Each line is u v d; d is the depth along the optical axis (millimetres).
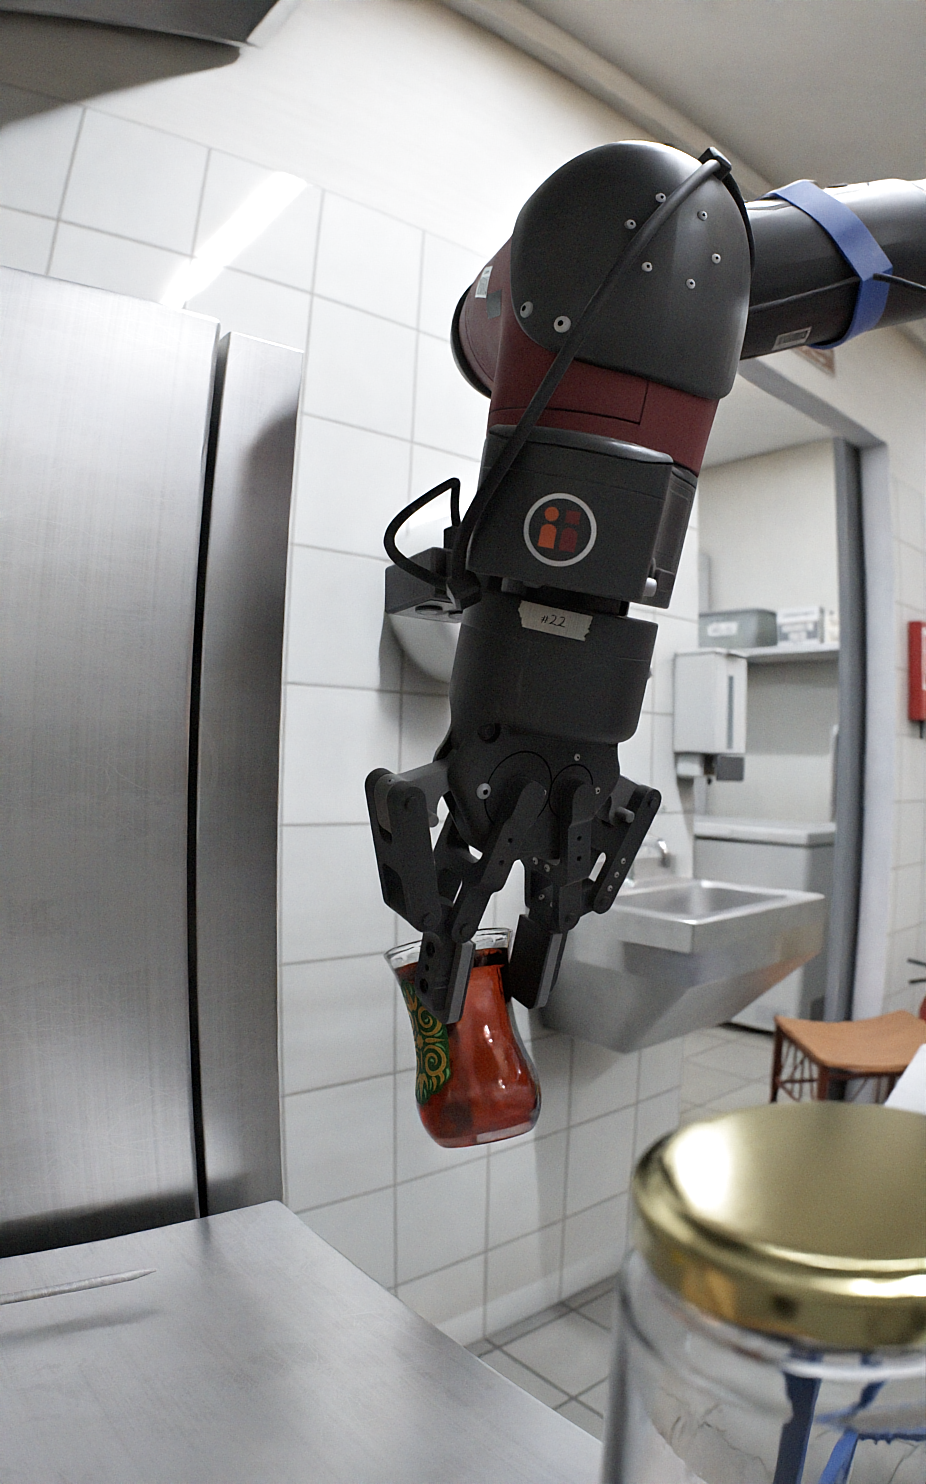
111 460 341
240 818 385
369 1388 242
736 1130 137
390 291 1347
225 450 377
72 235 1007
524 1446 217
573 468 271
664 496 280
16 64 921
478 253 1467
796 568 4103
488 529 285
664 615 1791
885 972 2514
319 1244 334
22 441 315
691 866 1854
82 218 1013
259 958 390
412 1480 200
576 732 317
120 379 341
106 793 343
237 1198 378
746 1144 131
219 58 1120
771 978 1506
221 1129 374
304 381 1252
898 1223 102
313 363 1260
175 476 360
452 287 1430
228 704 381
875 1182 115
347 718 1311
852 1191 112
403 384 1369
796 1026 2377
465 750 325
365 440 1324
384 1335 273
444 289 1419
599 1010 1441
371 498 1334
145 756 354
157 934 356
